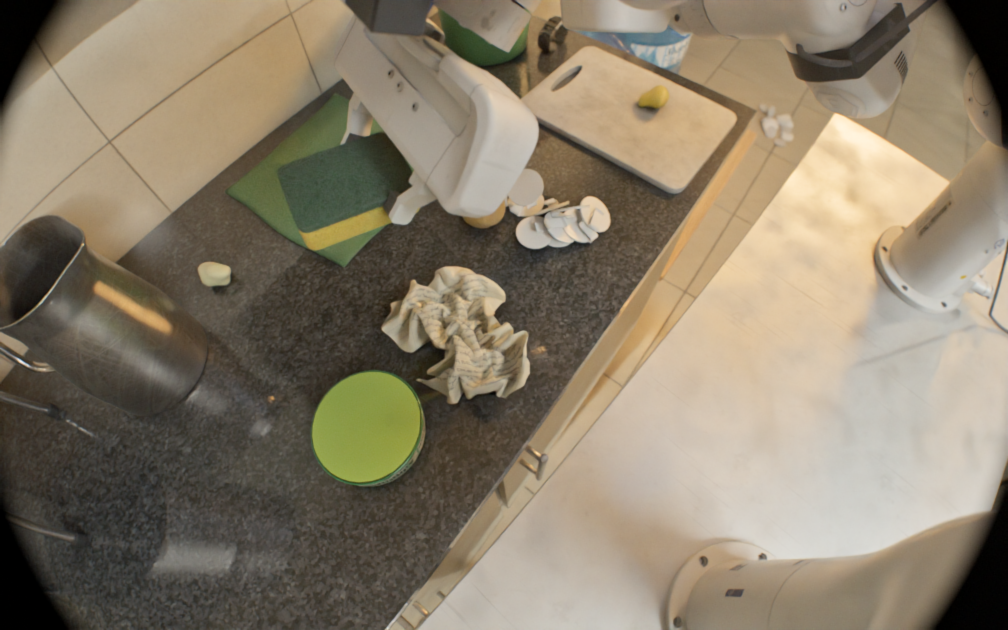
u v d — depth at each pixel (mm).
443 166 290
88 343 381
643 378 476
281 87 675
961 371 462
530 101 697
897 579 165
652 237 585
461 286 543
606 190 624
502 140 270
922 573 152
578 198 619
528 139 286
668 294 1524
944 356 472
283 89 680
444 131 289
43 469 463
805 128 1882
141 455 473
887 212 569
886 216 566
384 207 342
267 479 461
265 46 617
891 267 517
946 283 469
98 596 402
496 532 1207
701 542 401
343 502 449
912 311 500
